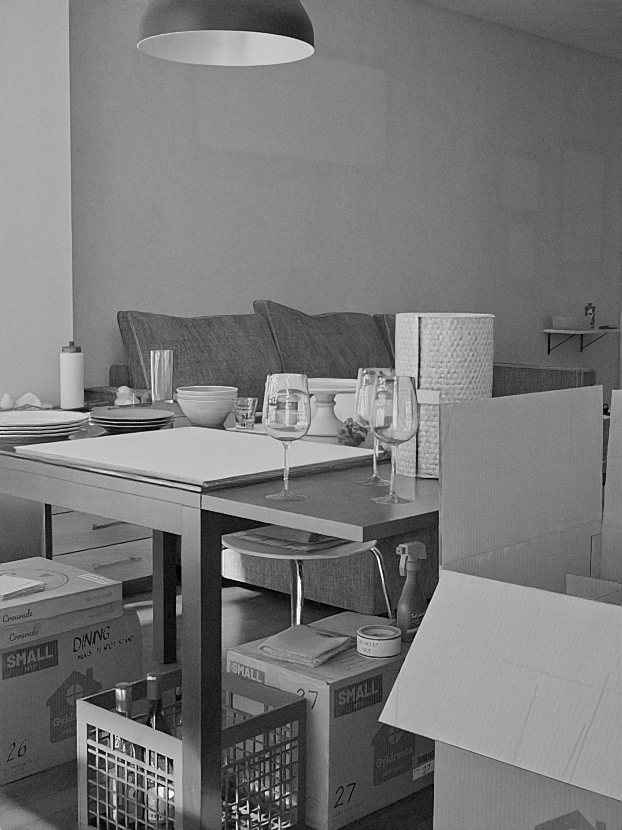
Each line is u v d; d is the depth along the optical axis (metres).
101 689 2.803
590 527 1.978
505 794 1.619
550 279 7.360
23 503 3.961
